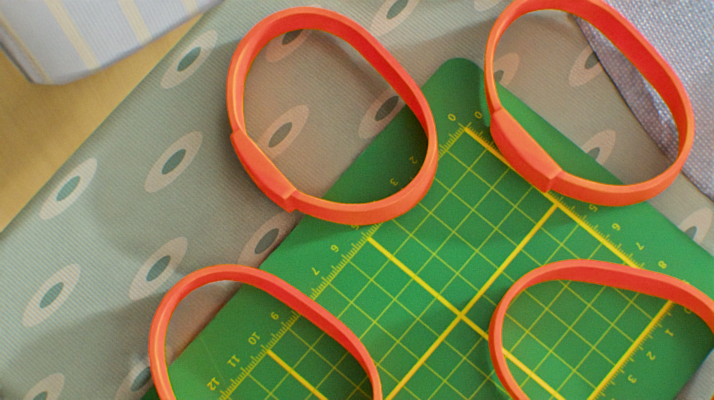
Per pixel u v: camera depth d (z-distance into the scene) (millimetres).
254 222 517
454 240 512
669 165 520
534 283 505
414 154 519
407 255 510
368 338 504
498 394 498
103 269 514
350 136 524
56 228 518
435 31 534
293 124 526
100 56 323
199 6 345
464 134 521
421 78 529
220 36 535
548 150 519
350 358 502
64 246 516
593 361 500
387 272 509
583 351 501
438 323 504
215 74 531
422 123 517
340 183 517
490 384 499
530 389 498
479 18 535
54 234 517
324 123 526
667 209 516
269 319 506
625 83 525
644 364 500
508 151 506
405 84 510
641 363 500
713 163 519
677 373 499
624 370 499
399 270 509
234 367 502
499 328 487
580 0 518
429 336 503
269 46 533
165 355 506
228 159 523
